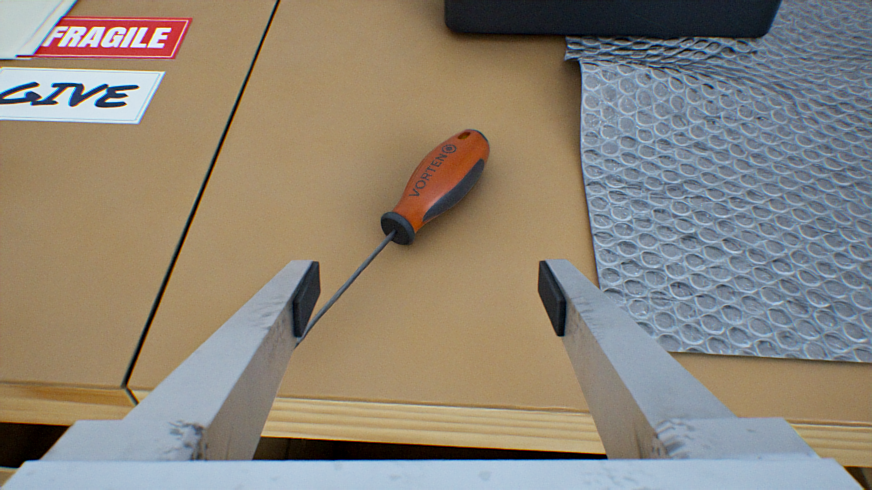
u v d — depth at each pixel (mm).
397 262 293
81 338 264
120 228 304
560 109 371
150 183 325
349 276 288
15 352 259
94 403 263
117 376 253
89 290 280
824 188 331
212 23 427
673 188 329
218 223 308
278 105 369
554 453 997
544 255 298
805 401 250
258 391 135
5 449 930
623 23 401
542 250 300
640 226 311
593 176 334
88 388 254
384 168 335
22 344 261
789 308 280
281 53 404
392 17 435
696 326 273
